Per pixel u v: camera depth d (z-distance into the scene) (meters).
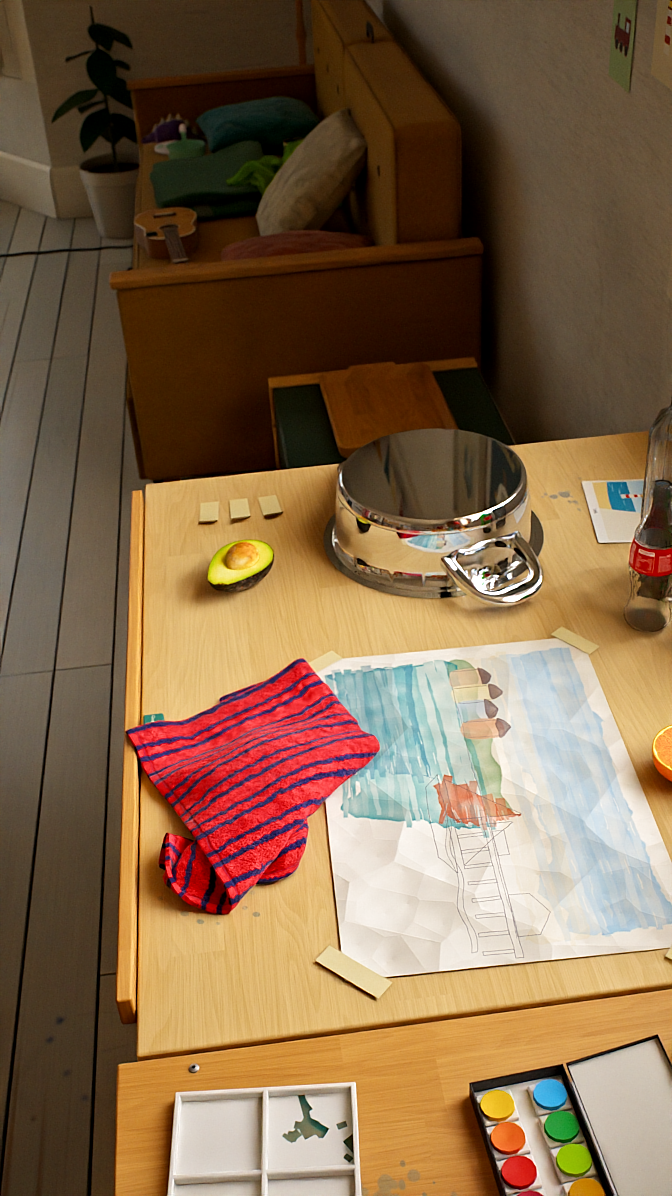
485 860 1.099
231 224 3.489
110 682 2.550
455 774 1.190
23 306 4.253
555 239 2.332
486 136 2.803
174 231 3.287
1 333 4.071
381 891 1.077
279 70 4.218
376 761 1.211
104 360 3.849
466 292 2.800
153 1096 0.930
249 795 1.135
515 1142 0.872
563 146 2.209
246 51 4.730
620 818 1.131
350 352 2.852
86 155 4.883
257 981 1.010
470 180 3.030
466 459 1.504
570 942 1.022
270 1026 0.974
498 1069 0.932
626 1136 0.866
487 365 3.080
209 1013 0.987
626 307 1.966
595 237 2.085
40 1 4.547
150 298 2.723
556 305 2.379
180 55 4.711
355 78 3.142
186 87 4.217
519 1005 0.979
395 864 1.101
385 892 1.076
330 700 1.269
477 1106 0.891
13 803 2.276
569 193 2.206
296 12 4.440
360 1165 0.876
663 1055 0.906
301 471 1.686
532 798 1.158
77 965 1.969
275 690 1.293
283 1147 0.887
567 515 1.558
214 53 4.721
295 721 1.253
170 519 1.603
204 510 1.614
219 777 1.161
